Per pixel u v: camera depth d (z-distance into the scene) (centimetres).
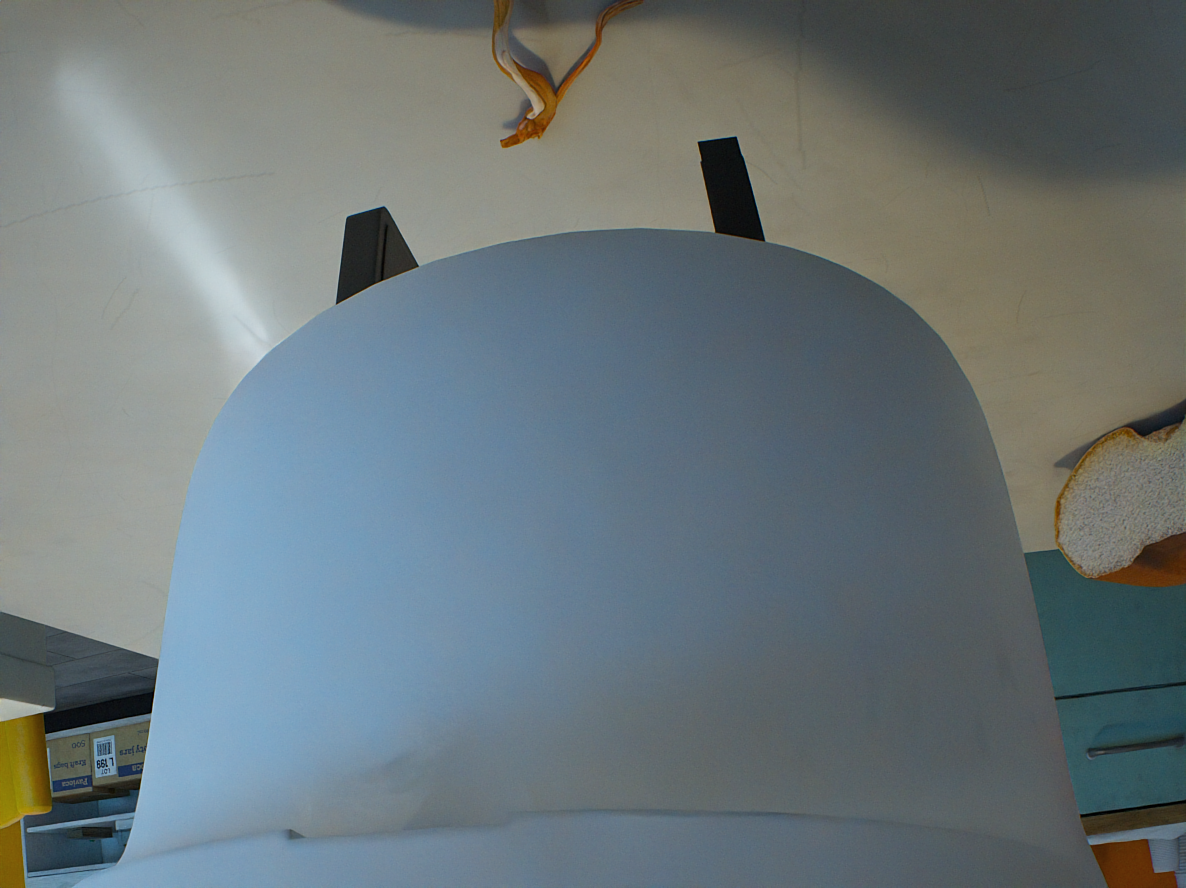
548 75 13.0
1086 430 26.9
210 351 20.7
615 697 5.7
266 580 7.1
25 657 53.6
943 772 5.4
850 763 5.4
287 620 6.8
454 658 6.1
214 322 19.5
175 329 19.5
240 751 6.7
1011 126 13.4
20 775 83.2
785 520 6.0
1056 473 30.7
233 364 21.4
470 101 13.6
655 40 12.2
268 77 12.5
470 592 6.2
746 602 5.8
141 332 19.4
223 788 6.7
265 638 6.9
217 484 8.0
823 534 5.9
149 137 13.5
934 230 17.0
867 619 5.8
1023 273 18.3
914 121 13.7
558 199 16.4
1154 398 24.1
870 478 6.1
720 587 5.8
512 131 14.4
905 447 6.3
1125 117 12.4
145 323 19.1
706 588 5.8
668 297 6.5
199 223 16.0
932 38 11.5
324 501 7.0
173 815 7.0
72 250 16.1
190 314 19.0
